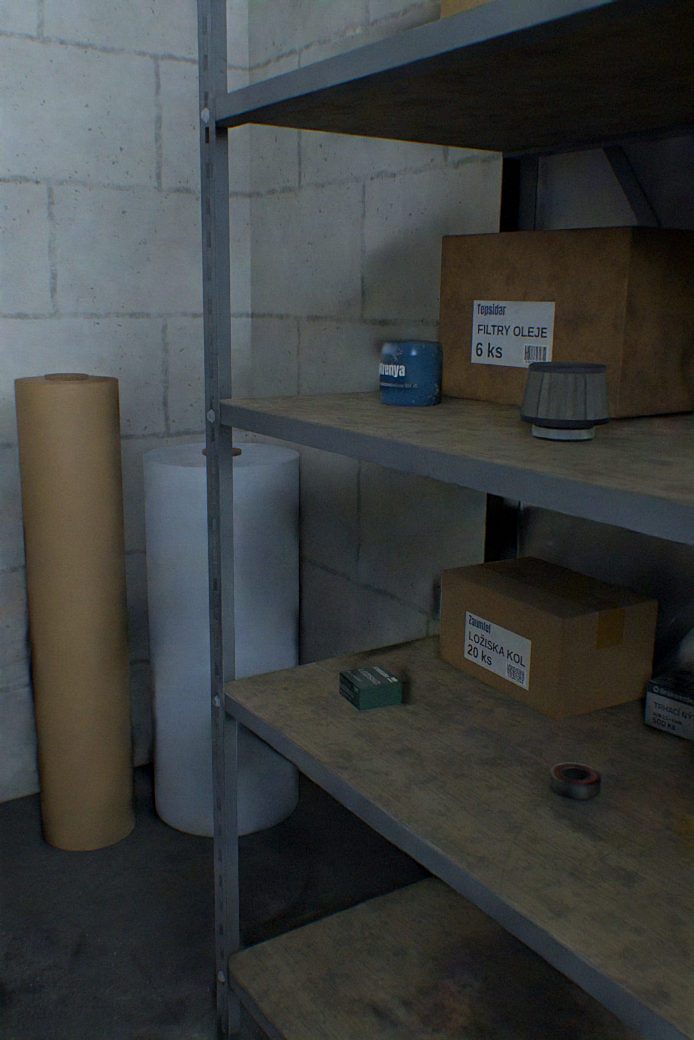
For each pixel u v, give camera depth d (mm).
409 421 1017
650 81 901
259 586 1828
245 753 1890
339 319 1862
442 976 1343
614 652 1206
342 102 1018
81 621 1769
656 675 1323
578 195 1339
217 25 1113
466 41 749
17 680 2023
